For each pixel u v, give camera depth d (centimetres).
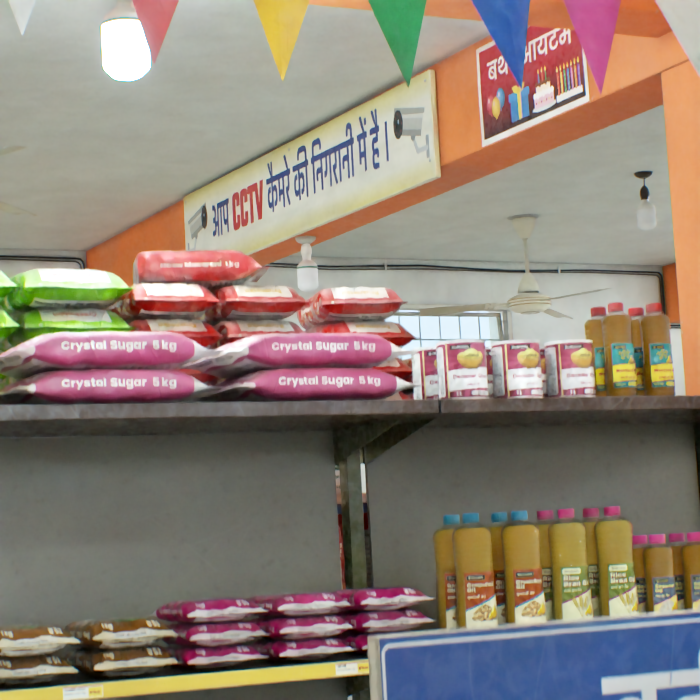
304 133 661.6
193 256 410.5
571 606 378.7
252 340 357.1
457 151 562.8
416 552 407.8
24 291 387.7
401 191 591.4
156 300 398.8
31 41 526.6
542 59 519.1
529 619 373.3
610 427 436.0
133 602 376.3
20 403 342.2
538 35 521.3
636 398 389.8
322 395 360.4
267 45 544.5
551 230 900.0
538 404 378.3
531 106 524.7
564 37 509.2
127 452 379.8
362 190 615.1
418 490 410.0
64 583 370.1
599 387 397.2
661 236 937.0
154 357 344.5
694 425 446.8
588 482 431.1
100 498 375.9
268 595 360.1
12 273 866.3
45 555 369.1
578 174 764.6
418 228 873.2
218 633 343.9
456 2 429.7
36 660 329.5
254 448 393.1
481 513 416.7
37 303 390.0
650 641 192.3
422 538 408.9
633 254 992.2
